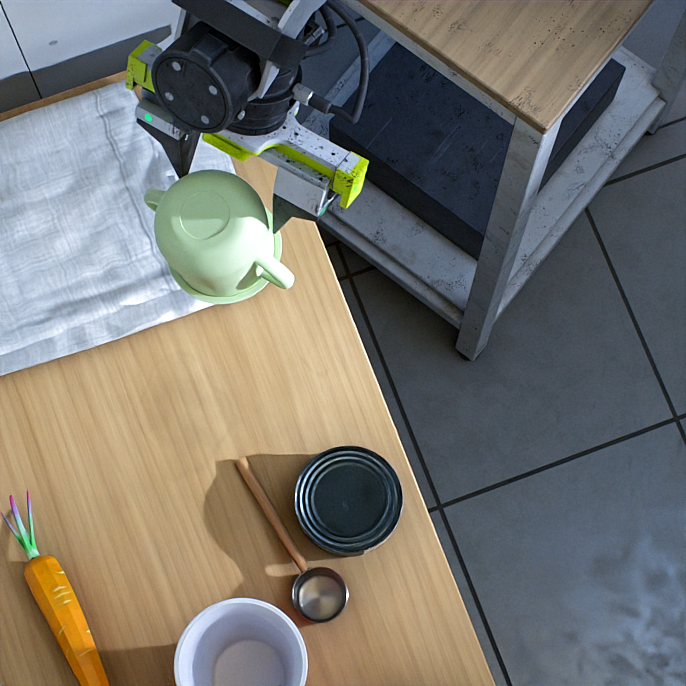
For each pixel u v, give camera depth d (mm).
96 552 1402
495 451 2277
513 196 1667
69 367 1439
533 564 2242
